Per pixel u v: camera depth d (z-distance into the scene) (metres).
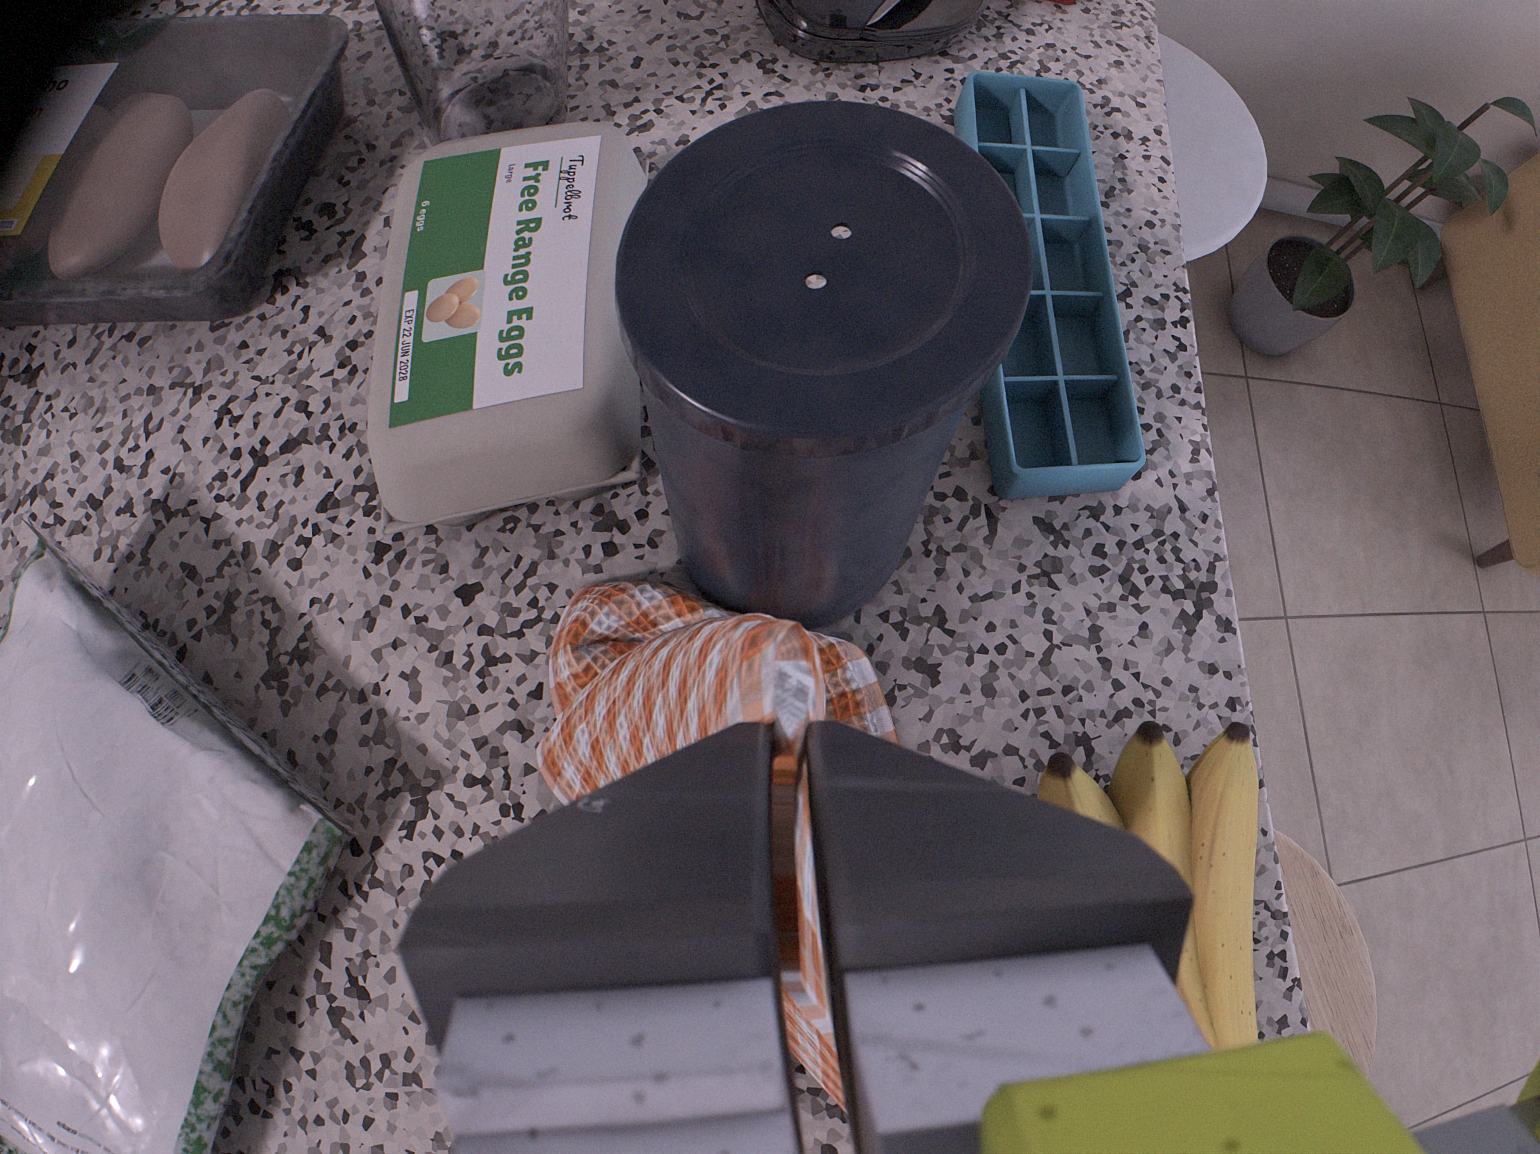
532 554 0.248
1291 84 1.246
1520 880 1.783
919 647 0.342
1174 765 0.346
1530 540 1.616
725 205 0.156
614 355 0.220
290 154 0.143
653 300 0.144
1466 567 1.790
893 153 0.178
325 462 0.190
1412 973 1.610
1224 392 1.510
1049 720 0.372
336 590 0.196
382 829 0.207
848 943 0.054
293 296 0.171
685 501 0.210
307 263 0.173
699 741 0.084
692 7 0.270
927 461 0.229
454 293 0.178
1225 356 1.518
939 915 0.057
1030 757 0.365
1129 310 0.409
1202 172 0.747
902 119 0.179
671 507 0.230
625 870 0.050
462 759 0.229
